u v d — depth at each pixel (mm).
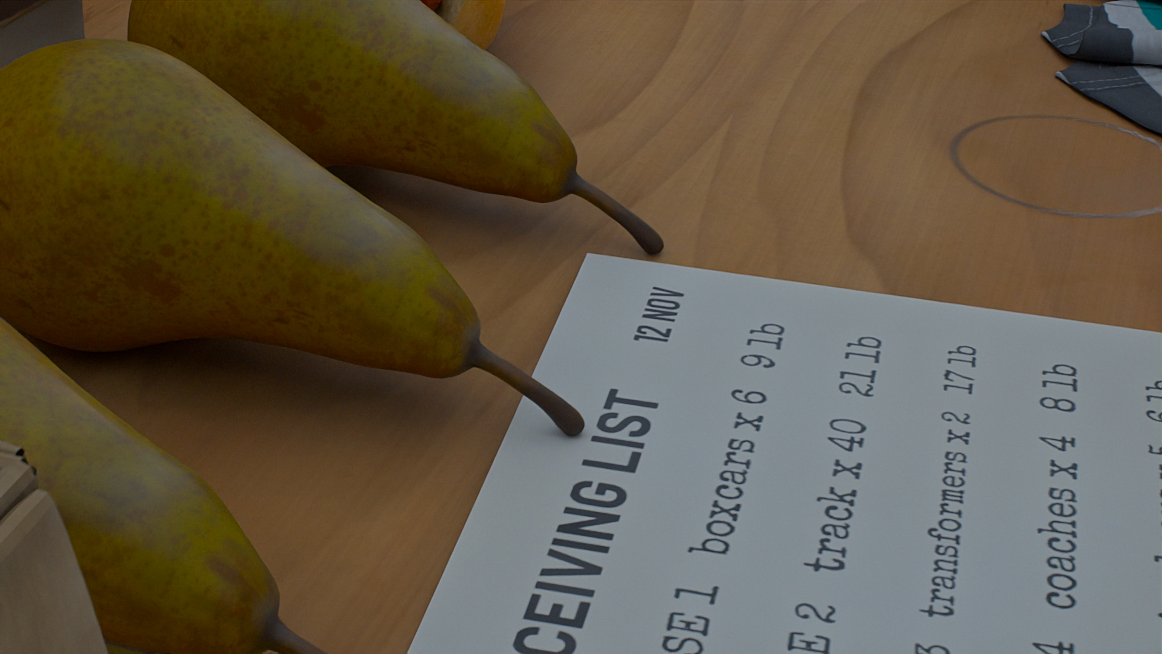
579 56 710
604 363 531
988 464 499
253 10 570
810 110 680
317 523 467
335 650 429
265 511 470
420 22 584
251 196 488
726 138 658
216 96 504
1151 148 667
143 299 495
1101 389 532
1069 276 588
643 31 732
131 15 594
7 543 187
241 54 573
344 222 491
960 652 436
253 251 487
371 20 577
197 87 502
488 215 603
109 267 488
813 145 656
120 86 490
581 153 643
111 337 506
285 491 478
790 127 667
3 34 600
